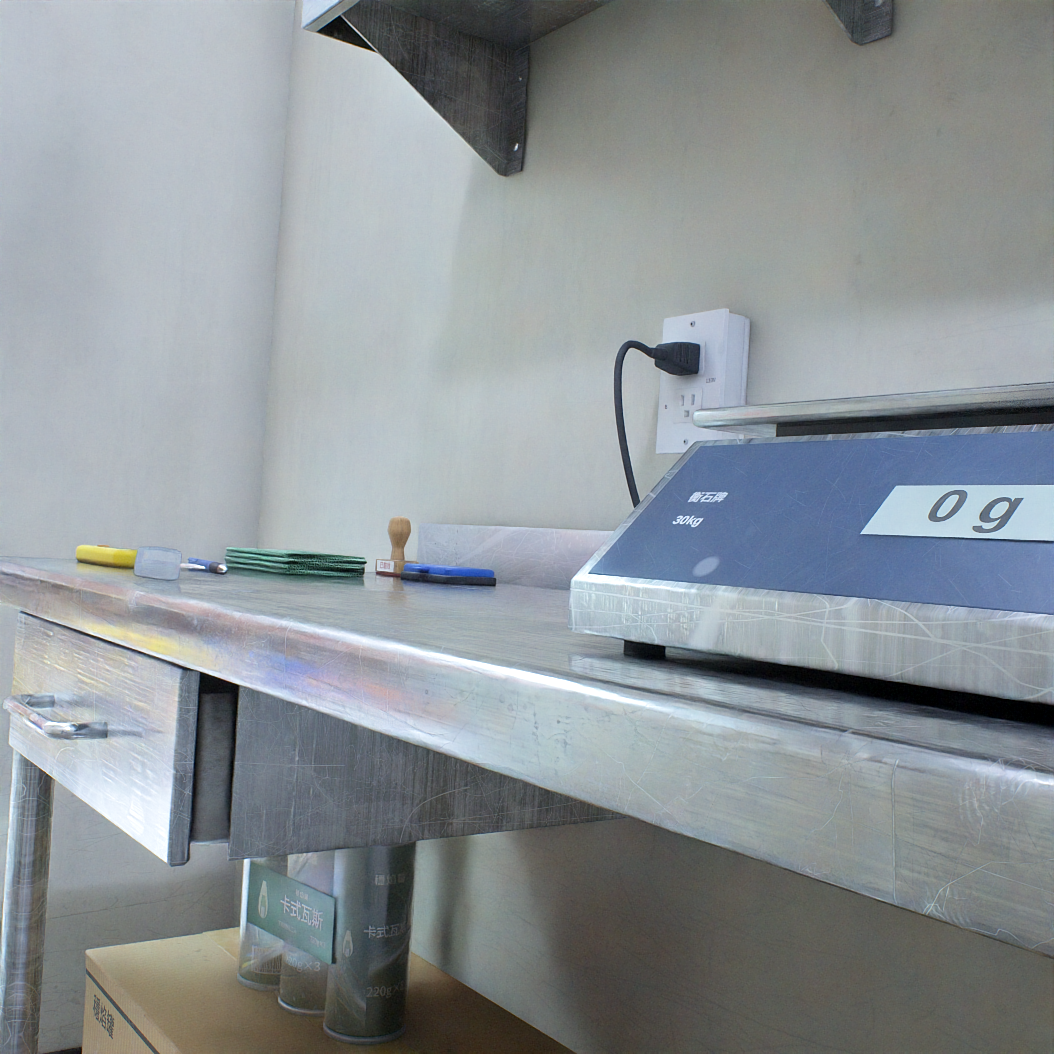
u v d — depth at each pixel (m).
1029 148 0.816
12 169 1.617
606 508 1.161
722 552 0.454
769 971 0.957
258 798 0.740
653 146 1.137
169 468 1.754
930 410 0.449
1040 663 0.331
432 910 1.368
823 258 0.959
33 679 0.985
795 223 0.985
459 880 1.327
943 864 0.273
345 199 1.665
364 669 0.501
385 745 0.792
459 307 1.403
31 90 1.629
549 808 0.874
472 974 1.295
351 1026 0.947
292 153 1.823
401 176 1.538
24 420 1.633
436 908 1.362
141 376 1.727
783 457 0.486
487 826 0.842
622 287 1.162
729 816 0.327
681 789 0.343
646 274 1.134
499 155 1.325
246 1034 0.952
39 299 1.642
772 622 0.412
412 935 1.400
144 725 0.755
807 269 0.972
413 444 1.469
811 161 0.975
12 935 1.090
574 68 1.248
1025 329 0.810
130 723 0.778
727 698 0.352
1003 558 0.362
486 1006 1.042
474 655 0.445
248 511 1.828
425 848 1.389
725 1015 0.993
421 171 1.496
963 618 0.351
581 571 0.505
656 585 0.462
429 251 1.468
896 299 0.898
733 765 0.327
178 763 0.709
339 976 0.954
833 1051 0.901
